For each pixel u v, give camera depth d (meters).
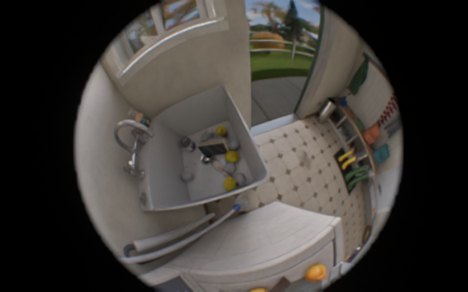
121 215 0.123
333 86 0.806
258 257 0.178
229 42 0.322
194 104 0.563
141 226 0.195
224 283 0.091
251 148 0.398
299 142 1.230
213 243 0.356
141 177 0.309
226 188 0.514
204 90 0.548
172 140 0.627
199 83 0.492
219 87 0.530
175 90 0.458
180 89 0.469
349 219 0.559
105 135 0.147
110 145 0.178
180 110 0.553
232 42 0.326
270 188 1.033
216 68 0.446
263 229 0.395
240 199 0.881
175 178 0.514
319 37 0.308
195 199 0.553
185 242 0.253
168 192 0.404
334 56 0.370
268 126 1.378
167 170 0.471
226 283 0.091
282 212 0.524
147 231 0.209
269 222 0.456
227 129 0.755
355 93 0.615
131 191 0.245
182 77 0.411
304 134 1.274
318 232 0.162
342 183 0.867
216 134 0.746
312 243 0.133
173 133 0.663
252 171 0.552
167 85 0.404
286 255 0.140
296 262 0.110
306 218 0.294
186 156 0.692
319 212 0.794
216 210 0.978
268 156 1.197
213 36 0.268
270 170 1.121
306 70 2.224
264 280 0.089
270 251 0.191
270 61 2.486
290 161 1.137
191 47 0.283
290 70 2.171
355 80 0.482
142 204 0.257
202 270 0.128
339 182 0.888
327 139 1.194
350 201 0.696
